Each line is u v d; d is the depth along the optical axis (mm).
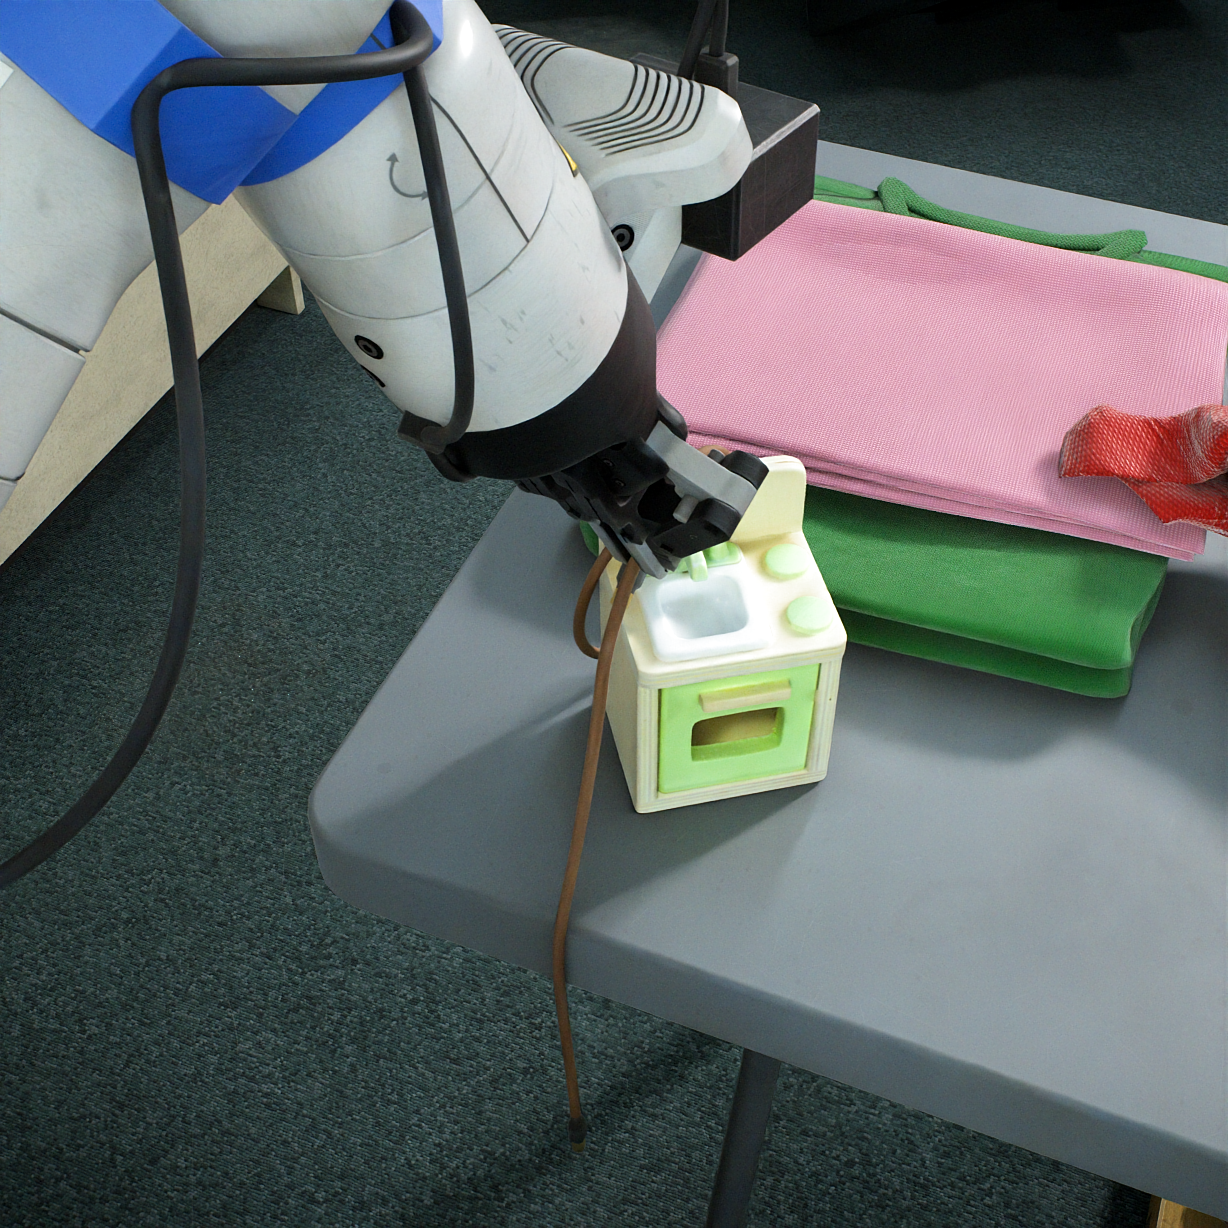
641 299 456
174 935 1519
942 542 769
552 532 819
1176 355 840
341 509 1917
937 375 833
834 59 2656
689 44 470
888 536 774
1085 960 652
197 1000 1472
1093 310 866
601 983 680
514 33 459
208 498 1928
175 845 1588
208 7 274
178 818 1610
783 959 652
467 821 697
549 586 793
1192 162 2447
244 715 1701
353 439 2003
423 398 425
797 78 2613
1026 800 706
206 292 1922
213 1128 1389
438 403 425
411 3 326
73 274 286
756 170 474
